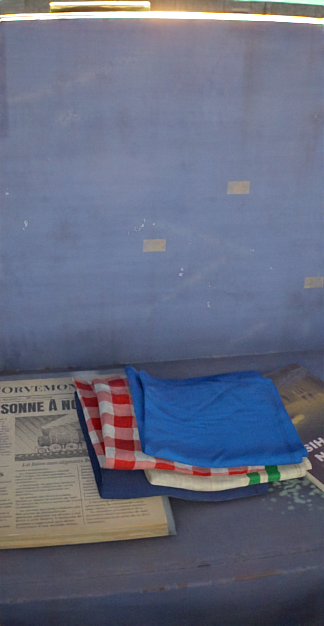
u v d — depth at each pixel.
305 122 0.646
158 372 0.727
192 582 0.485
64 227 0.657
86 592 0.474
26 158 0.620
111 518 0.522
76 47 0.581
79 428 0.618
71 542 0.513
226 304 0.726
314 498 0.564
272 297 0.731
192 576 0.490
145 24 0.581
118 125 0.620
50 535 0.507
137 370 0.729
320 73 0.625
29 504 0.531
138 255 0.684
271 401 0.658
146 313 0.716
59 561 0.499
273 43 0.606
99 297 0.698
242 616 0.512
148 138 0.630
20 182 0.630
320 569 0.500
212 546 0.517
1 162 0.618
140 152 0.635
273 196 0.677
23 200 0.638
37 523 0.514
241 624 0.517
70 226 0.658
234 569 0.496
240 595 0.498
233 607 0.504
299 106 0.638
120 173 0.642
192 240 0.686
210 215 0.676
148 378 0.665
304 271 0.723
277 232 0.696
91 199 0.649
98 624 0.489
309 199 0.685
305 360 0.752
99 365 0.736
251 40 0.602
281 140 0.651
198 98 0.620
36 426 0.618
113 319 0.713
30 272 0.673
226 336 0.745
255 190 0.671
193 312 0.724
